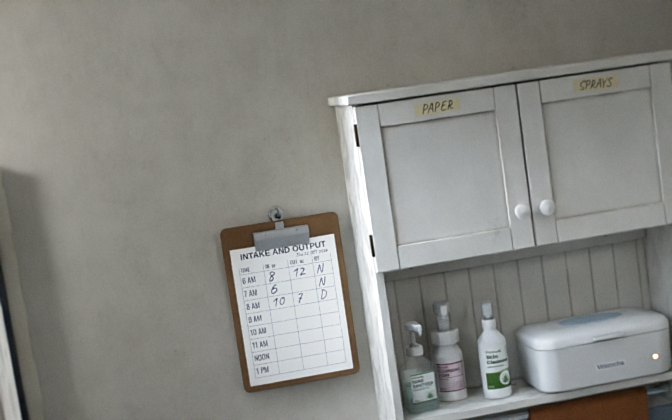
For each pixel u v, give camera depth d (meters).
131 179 2.523
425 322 2.658
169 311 2.563
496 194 2.475
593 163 2.505
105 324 2.542
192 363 2.582
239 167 2.560
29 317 2.512
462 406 2.555
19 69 2.461
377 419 2.667
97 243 2.523
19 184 2.483
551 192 2.489
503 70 2.642
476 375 2.692
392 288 2.639
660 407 2.781
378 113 2.411
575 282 2.712
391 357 2.481
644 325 2.550
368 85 2.592
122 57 2.496
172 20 2.506
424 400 2.542
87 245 2.520
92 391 2.550
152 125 2.520
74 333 2.532
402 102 2.416
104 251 2.527
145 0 2.493
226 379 2.599
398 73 2.601
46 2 2.458
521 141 2.467
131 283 2.543
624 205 2.526
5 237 2.482
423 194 2.448
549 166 2.489
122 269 2.537
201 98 2.532
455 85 2.423
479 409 2.527
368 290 2.551
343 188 2.604
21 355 2.510
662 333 2.559
